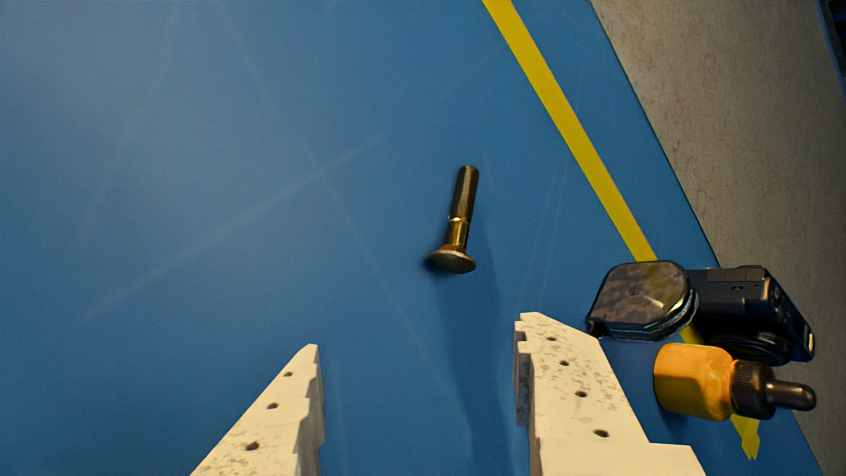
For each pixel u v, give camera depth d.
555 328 0.103
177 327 0.157
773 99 0.540
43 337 0.136
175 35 0.164
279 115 0.185
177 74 0.164
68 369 0.139
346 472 0.189
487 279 0.245
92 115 0.148
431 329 0.220
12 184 0.135
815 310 0.567
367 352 0.199
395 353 0.207
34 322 0.135
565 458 0.052
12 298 0.133
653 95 0.368
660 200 0.364
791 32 0.605
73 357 0.140
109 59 0.152
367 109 0.209
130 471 0.146
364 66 0.210
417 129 0.226
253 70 0.180
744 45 0.499
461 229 0.217
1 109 0.135
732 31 0.481
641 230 0.343
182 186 0.162
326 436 0.185
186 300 0.159
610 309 0.284
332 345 0.190
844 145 0.721
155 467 0.150
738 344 0.354
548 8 0.297
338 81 0.202
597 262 0.306
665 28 0.391
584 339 0.098
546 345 0.096
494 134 0.258
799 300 0.535
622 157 0.336
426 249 0.223
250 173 0.176
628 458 0.052
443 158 0.234
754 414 0.293
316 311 0.187
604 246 0.312
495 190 0.254
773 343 0.342
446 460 0.219
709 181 0.417
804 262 0.557
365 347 0.199
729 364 0.312
